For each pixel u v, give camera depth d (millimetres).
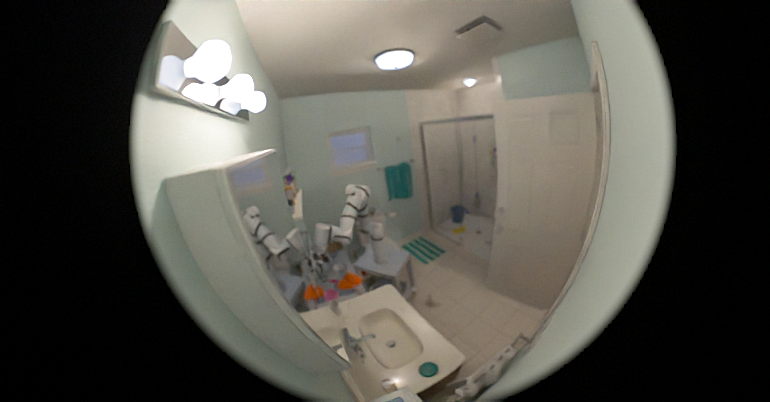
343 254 1430
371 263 1428
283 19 511
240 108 434
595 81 380
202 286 86
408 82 2186
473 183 3206
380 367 365
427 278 1831
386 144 2512
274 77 1090
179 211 100
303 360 160
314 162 2002
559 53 851
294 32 638
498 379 177
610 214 142
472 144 3105
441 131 3050
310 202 1968
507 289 1215
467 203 3397
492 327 917
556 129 872
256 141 683
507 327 852
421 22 785
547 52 932
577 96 711
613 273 53
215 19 202
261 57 737
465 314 1174
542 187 991
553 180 920
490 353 640
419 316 693
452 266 1971
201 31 159
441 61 1467
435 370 327
